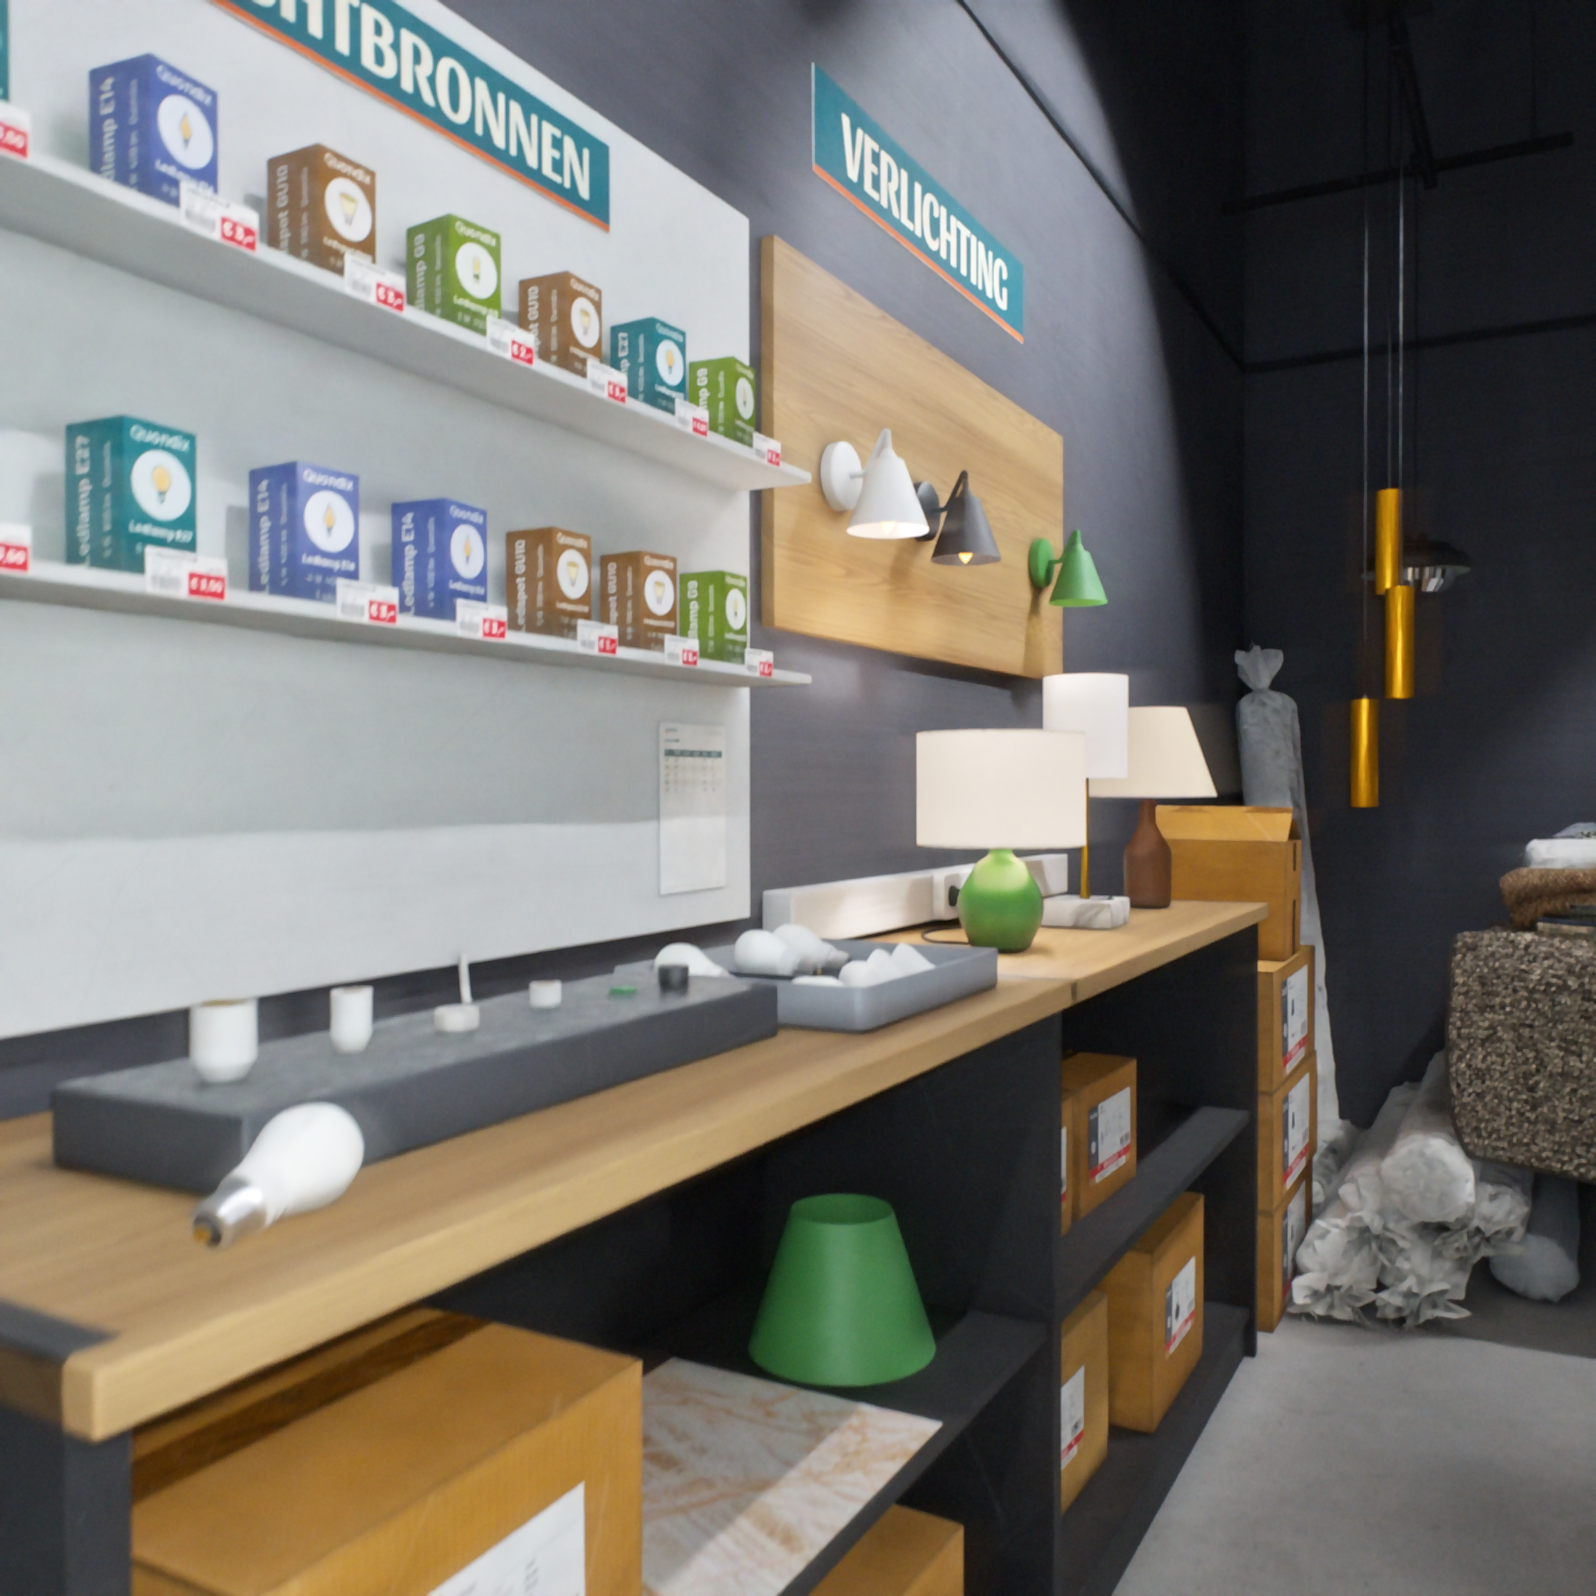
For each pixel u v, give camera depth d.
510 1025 1.060
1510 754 4.389
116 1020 1.055
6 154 0.848
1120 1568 1.988
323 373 1.206
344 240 1.120
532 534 1.365
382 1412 0.907
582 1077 1.032
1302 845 4.535
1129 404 3.516
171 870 1.076
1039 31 2.901
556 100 1.483
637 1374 0.985
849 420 2.087
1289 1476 2.286
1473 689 4.438
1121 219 3.446
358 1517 0.777
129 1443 0.586
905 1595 1.420
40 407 0.981
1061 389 3.038
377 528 1.261
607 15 1.591
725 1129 0.966
